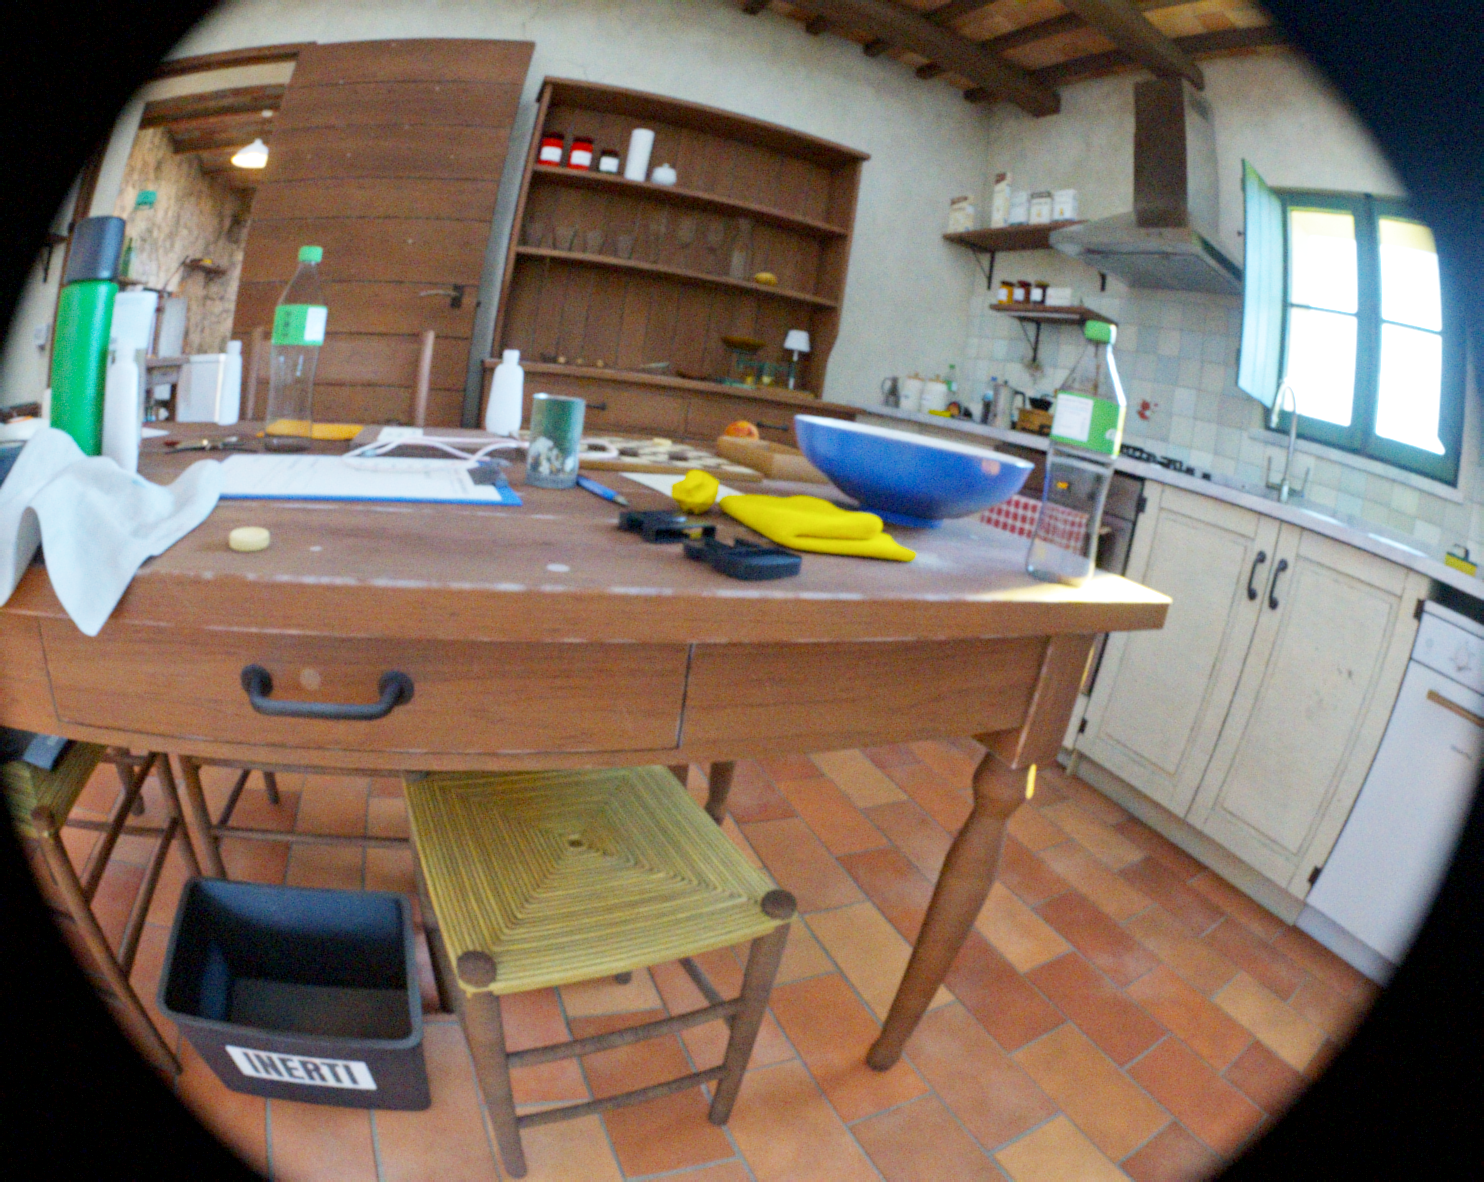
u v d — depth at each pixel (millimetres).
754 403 2364
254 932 705
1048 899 1275
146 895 582
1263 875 1196
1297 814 1100
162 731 341
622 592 403
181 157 3269
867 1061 843
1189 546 1474
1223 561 1377
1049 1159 625
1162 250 1644
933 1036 902
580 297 2401
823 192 2617
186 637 338
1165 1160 563
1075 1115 703
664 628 419
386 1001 784
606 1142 652
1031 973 1046
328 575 337
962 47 2115
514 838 642
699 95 2314
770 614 444
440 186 1901
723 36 2252
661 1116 712
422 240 1942
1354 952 881
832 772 1740
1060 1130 678
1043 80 2265
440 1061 715
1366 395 1338
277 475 546
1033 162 2579
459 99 1814
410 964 680
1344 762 1008
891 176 2718
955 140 2774
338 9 1614
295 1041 498
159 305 3501
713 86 2319
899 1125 721
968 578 568
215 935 672
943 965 754
